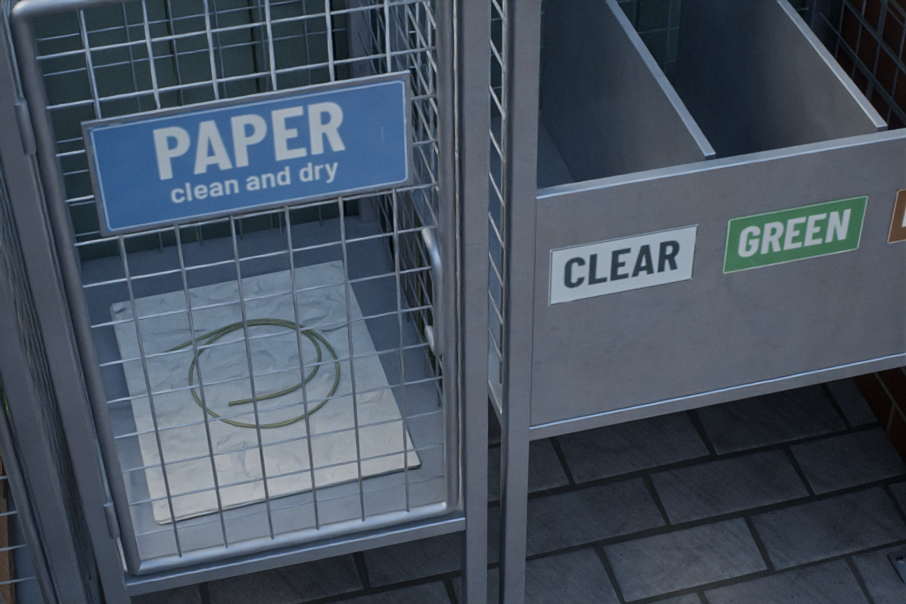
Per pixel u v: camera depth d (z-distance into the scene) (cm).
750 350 172.1
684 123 160.2
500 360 174.0
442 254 153.8
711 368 172.4
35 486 159.0
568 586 208.5
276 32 199.7
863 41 212.8
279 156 141.0
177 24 196.1
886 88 208.8
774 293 167.4
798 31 173.3
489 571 210.7
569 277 158.9
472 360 162.4
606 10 178.0
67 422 154.6
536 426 171.4
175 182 140.1
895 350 177.9
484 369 163.6
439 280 149.4
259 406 190.7
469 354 161.8
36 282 143.2
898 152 159.0
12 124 132.4
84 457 158.1
